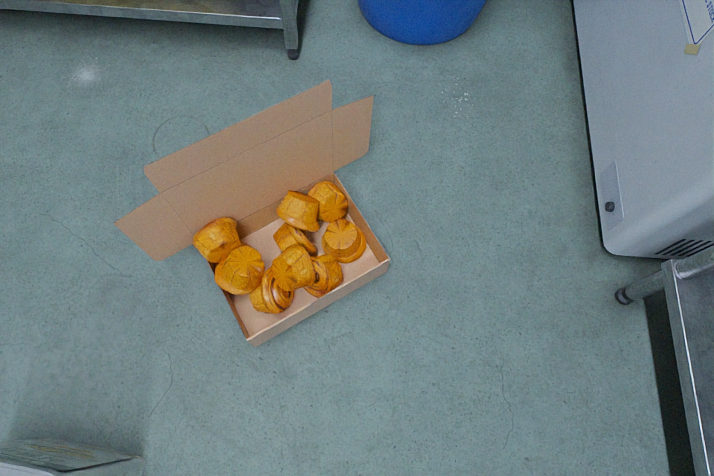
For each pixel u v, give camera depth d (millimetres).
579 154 1289
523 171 1267
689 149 879
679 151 906
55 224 1187
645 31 1045
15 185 1222
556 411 1057
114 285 1136
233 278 1013
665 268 970
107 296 1127
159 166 785
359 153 1134
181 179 851
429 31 1337
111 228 1187
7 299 1119
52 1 1245
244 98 1330
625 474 1016
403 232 1199
